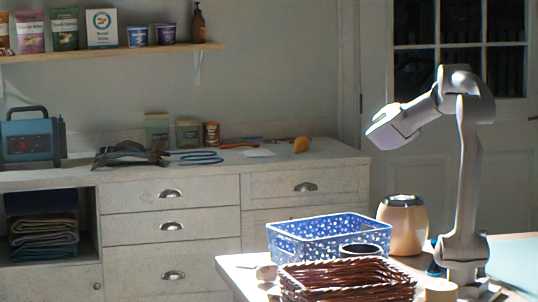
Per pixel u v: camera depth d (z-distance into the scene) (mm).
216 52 4577
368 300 2069
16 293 4217
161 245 4200
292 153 4294
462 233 2239
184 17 4525
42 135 4216
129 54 4306
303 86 4647
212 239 4209
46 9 4473
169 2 4503
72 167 4263
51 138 4236
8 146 4218
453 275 2280
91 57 4544
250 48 4583
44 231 4307
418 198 2659
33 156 4270
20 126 4246
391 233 2651
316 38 4592
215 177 4140
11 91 4558
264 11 4543
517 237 2789
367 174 4183
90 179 4081
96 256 4279
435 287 2078
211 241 4211
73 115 4607
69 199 4263
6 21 4377
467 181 2172
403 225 2630
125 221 4162
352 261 2259
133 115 4627
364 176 4185
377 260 2255
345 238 2486
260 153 4255
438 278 2466
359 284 2279
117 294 4242
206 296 4273
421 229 2638
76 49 4418
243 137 4670
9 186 4064
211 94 4627
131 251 4197
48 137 4220
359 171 4178
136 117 4630
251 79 4621
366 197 4210
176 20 4526
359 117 4693
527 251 2633
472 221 2222
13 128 4239
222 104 4643
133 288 4248
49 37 4507
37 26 4349
